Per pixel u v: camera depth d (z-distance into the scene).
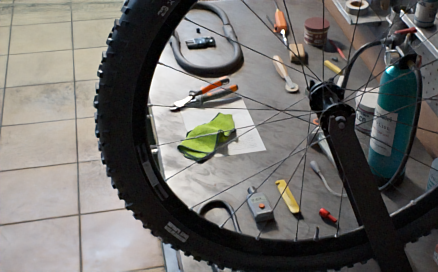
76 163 3.059
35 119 3.328
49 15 4.200
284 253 1.259
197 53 2.028
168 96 1.844
